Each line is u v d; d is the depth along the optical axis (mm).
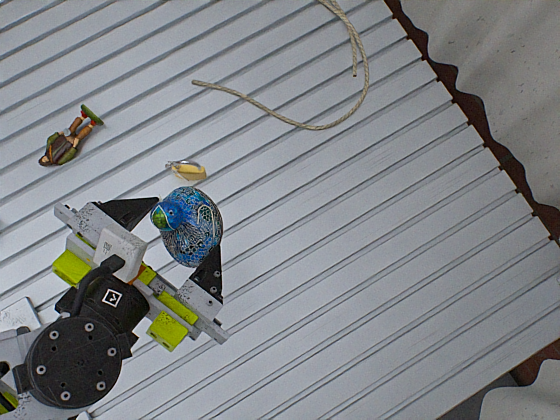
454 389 845
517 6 724
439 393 843
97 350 386
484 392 1624
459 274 880
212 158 913
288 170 911
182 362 859
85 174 905
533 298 874
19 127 920
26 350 410
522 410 721
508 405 762
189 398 837
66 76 940
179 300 515
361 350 855
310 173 911
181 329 492
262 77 944
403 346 857
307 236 889
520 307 871
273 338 868
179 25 961
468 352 856
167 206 541
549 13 694
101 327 392
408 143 923
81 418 819
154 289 503
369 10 972
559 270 889
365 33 976
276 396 839
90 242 506
